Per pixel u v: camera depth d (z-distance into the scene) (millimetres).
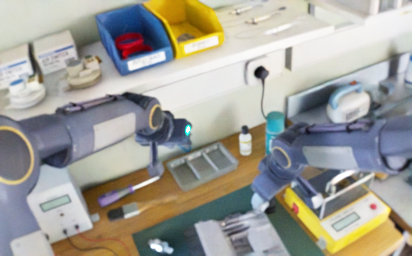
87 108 490
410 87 1342
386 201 916
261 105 1134
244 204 954
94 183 1065
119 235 910
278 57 1072
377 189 954
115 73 698
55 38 748
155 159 674
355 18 833
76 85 646
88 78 649
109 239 901
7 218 307
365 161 435
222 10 924
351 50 1206
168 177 1069
